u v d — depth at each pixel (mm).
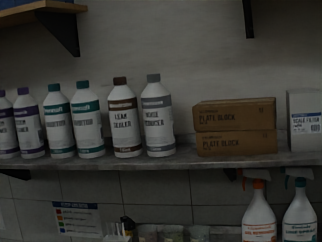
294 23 1075
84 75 1297
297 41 1084
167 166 1032
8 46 1363
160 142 1086
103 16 1236
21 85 1379
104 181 1353
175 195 1287
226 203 1242
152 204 1319
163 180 1288
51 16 1131
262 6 1091
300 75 1101
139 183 1316
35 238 1508
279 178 1176
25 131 1212
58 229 1453
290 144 999
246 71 1145
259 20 1103
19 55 1356
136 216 1346
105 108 1300
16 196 1489
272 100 999
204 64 1177
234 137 1016
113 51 1251
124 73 1256
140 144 1145
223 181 1230
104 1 1224
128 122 1109
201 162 1005
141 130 1280
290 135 987
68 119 1193
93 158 1160
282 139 1135
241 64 1145
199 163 1005
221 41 1148
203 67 1180
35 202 1465
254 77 1142
